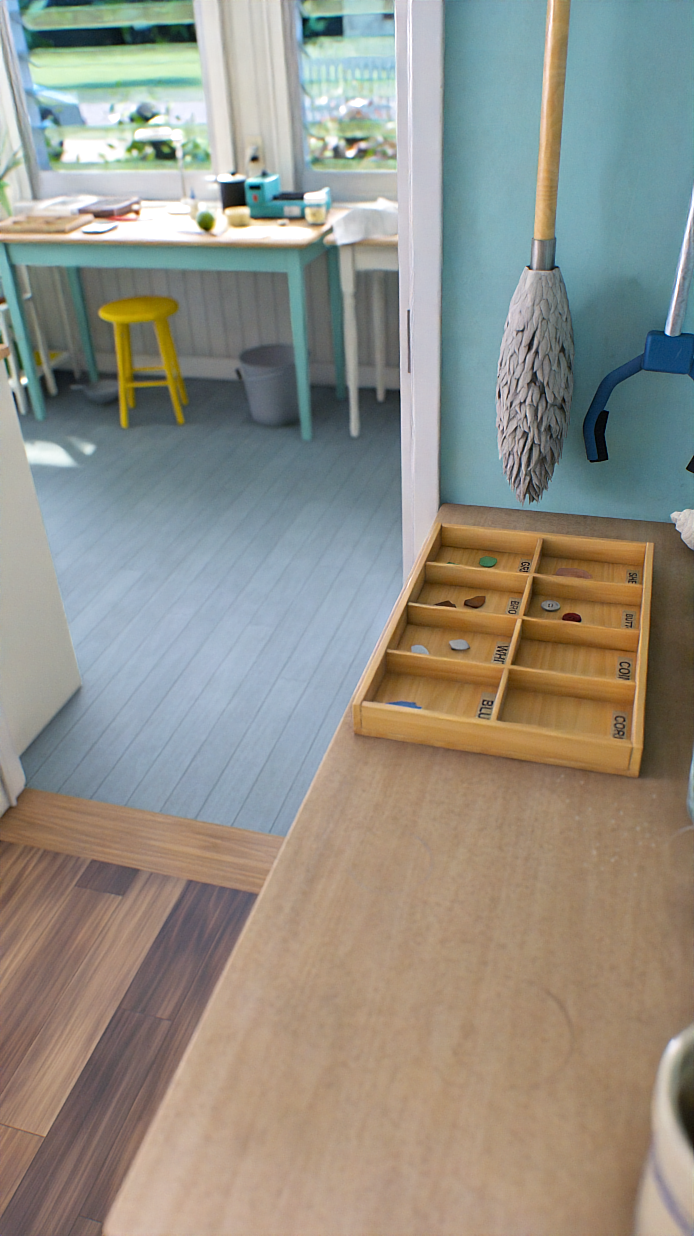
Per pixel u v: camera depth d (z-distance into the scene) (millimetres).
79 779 2112
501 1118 569
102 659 2500
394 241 3207
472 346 1145
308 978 656
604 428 1108
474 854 744
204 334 4260
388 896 713
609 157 998
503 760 833
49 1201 1364
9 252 3629
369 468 3441
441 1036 615
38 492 3393
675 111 960
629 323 1080
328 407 3975
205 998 1632
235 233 3406
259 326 4166
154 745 2199
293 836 768
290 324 4120
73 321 4414
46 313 4432
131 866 1891
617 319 1082
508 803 789
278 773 2100
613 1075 588
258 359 3895
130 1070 1527
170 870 1878
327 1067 601
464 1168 545
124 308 3715
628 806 780
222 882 1846
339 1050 610
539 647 964
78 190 4083
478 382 1167
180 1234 523
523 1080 588
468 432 1205
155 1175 550
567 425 1112
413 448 1221
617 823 765
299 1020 629
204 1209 533
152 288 4214
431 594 1058
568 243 1054
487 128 1017
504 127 1011
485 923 688
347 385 4177
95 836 1964
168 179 3948
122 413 3849
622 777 809
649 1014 622
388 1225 522
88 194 4072
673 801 782
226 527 3101
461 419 1198
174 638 2568
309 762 2126
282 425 3818
